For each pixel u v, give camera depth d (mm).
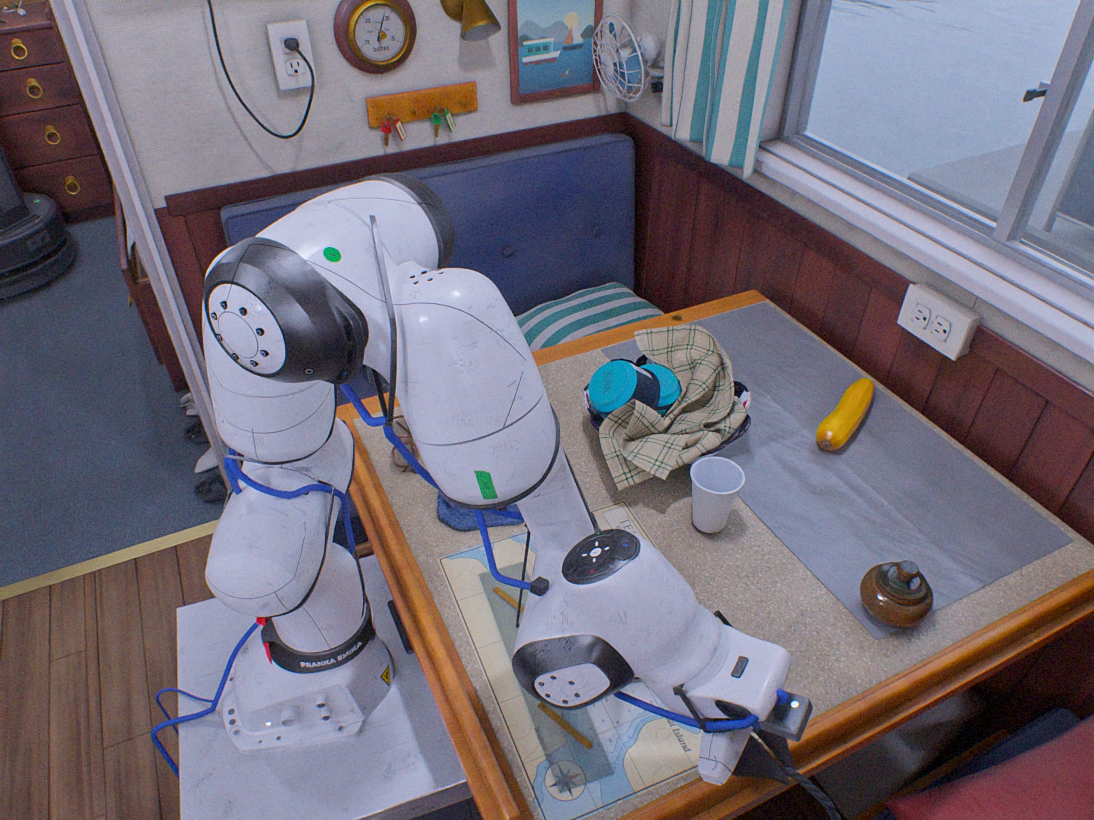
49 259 3029
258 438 690
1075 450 1039
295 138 1551
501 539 1054
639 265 1990
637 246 1971
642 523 1074
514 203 1730
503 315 558
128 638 1802
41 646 1786
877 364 1333
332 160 1609
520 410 566
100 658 1761
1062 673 1156
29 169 3279
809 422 1231
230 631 1094
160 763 1569
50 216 3017
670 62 1449
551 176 1742
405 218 589
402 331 539
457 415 552
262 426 681
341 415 1263
